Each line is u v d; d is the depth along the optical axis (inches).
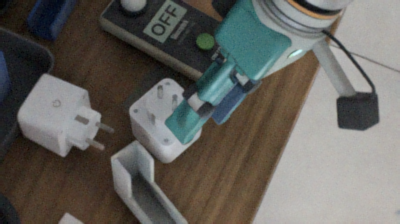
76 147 36.10
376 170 74.88
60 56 37.81
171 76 37.61
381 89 78.10
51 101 34.53
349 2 26.38
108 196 35.28
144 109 34.95
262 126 36.82
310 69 38.03
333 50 79.55
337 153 75.38
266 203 73.25
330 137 75.98
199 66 36.85
